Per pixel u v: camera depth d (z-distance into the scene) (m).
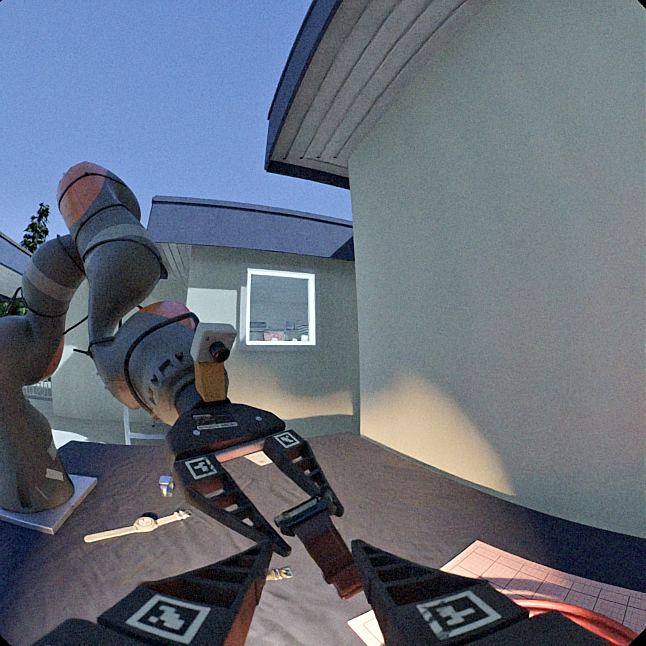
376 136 1.187
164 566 0.287
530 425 0.507
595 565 0.151
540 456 0.462
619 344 0.322
